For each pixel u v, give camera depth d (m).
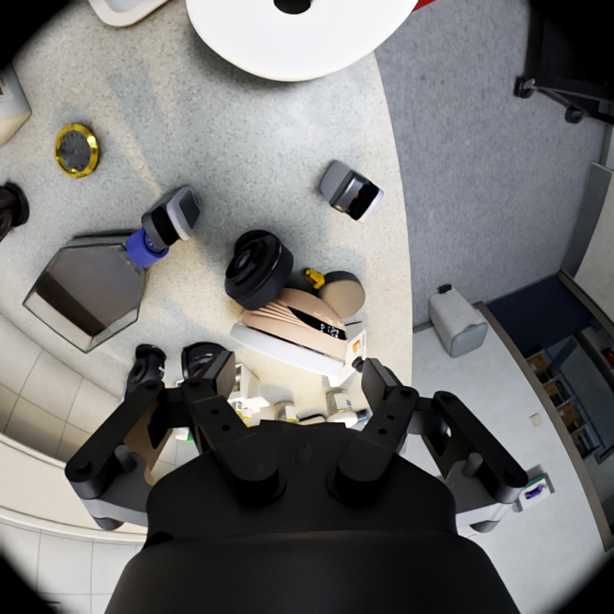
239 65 0.088
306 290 0.293
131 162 0.159
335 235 0.245
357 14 0.073
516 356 1.385
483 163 0.983
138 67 0.107
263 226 0.227
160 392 0.087
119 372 0.363
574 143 0.826
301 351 0.190
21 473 0.155
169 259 0.234
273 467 0.051
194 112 0.144
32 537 0.134
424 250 1.363
